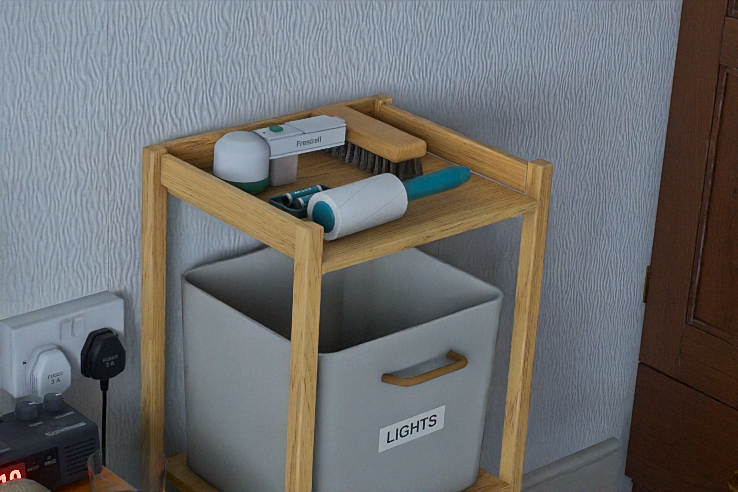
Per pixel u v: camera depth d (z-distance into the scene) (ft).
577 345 9.128
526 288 7.039
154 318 7.032
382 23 7.528
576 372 9.197
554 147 8.509
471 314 6.913
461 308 7.262
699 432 9.183
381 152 6.949
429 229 6.563
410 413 6.885
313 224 6.204
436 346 6.845
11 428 6.369
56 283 6.863
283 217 6.297
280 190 6.836
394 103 7.726
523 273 7.033
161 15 6.776
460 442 7.152
